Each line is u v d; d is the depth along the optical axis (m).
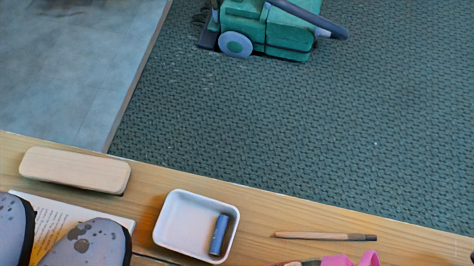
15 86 1.488
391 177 1.270
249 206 0.479
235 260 0.449
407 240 0.454
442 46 1.522
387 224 0.463
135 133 1.377
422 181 1.261
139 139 1.365
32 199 0.480
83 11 1.666
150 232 0.467
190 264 0.448
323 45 1.542
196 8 1.659
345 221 0.466
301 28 1.297
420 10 1.615
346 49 1.529
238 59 1.521
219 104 1.425
